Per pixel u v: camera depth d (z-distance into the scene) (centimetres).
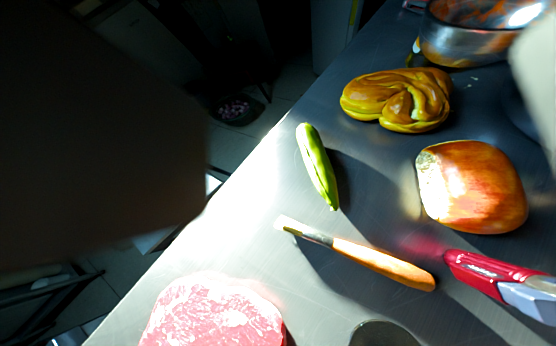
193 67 150.8
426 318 14.9
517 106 16.7
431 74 20.1
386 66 28.0
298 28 165.6
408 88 20.7
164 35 122.7
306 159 20.8
